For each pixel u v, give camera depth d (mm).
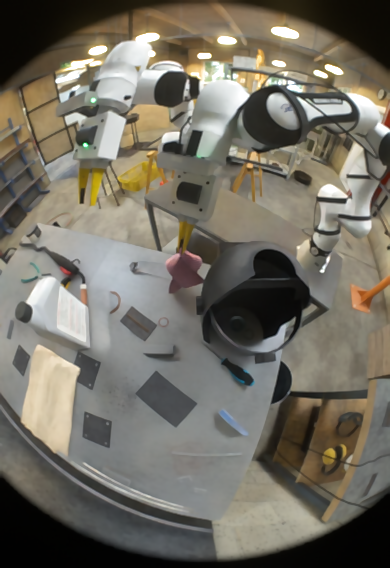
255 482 537
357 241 1967
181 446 338
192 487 269
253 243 296
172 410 389
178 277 453
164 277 583
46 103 1298
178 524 177
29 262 603
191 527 171
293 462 699
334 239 613
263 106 157
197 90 436
